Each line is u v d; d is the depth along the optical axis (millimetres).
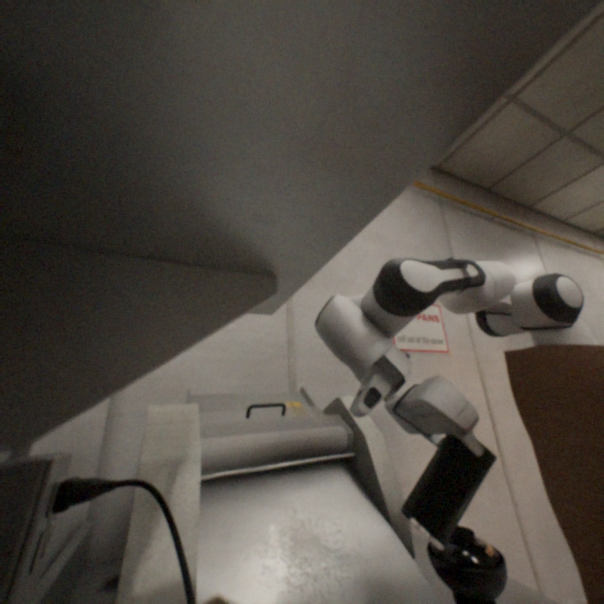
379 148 166
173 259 266
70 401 208
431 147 168
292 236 244
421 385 453
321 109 143
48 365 209
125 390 929
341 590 471
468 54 126
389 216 1817
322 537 544
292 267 296
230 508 560
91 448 731
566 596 1492
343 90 135
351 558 520
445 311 1777
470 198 2369
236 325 1159
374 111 146
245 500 583
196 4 107
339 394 1271
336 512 601
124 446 886
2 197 187
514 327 686
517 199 2677
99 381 218
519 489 1585
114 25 112
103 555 803
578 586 1548
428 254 1878
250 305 291
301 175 182
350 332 478
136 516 451
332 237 249
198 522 475
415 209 1969
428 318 1681
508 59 130
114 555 811
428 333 1642
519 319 665
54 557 572
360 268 1564
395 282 451
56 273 227
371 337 481
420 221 1952
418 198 2027
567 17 120
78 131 148
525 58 130
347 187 194
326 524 571
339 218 225
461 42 122
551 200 2733
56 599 519
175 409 616
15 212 200
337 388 1276
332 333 488
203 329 264
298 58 123
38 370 206
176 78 127
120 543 822
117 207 198
